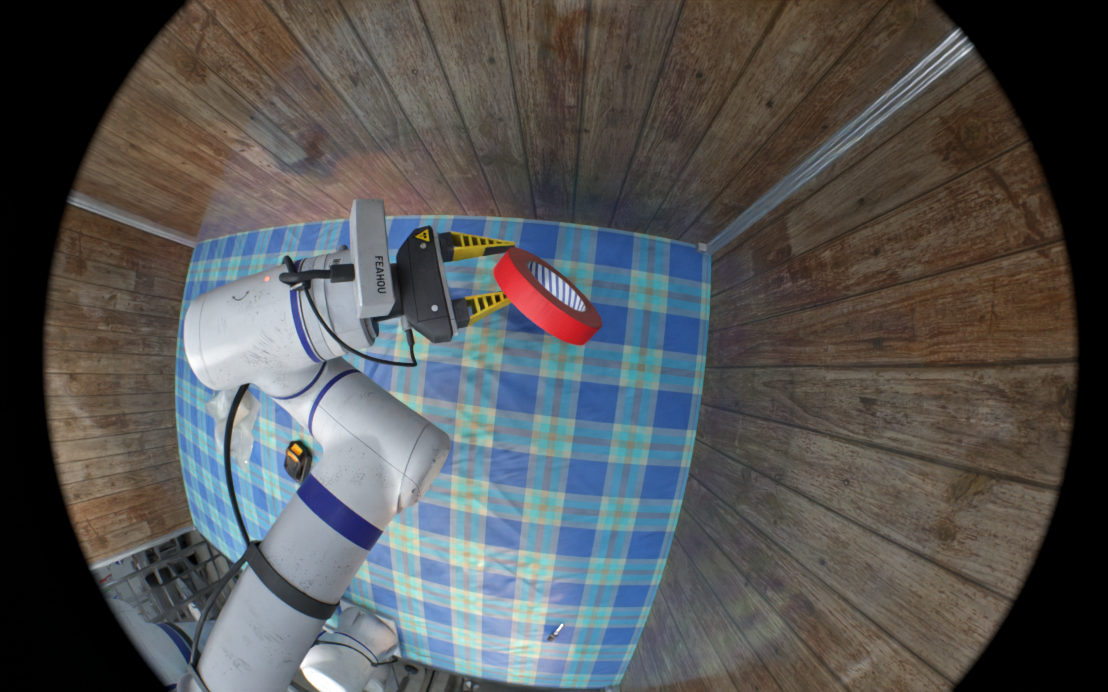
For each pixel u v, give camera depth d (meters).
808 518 0.257
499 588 0.615
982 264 0.074
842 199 0.241
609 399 0.632
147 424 0.454
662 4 0.138
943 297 0.121
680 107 0.269
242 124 0.220
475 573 0.617
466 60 0.225
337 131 0.316
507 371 0.633
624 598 0.614
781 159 0.299
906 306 0.166
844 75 0.129
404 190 0.526
